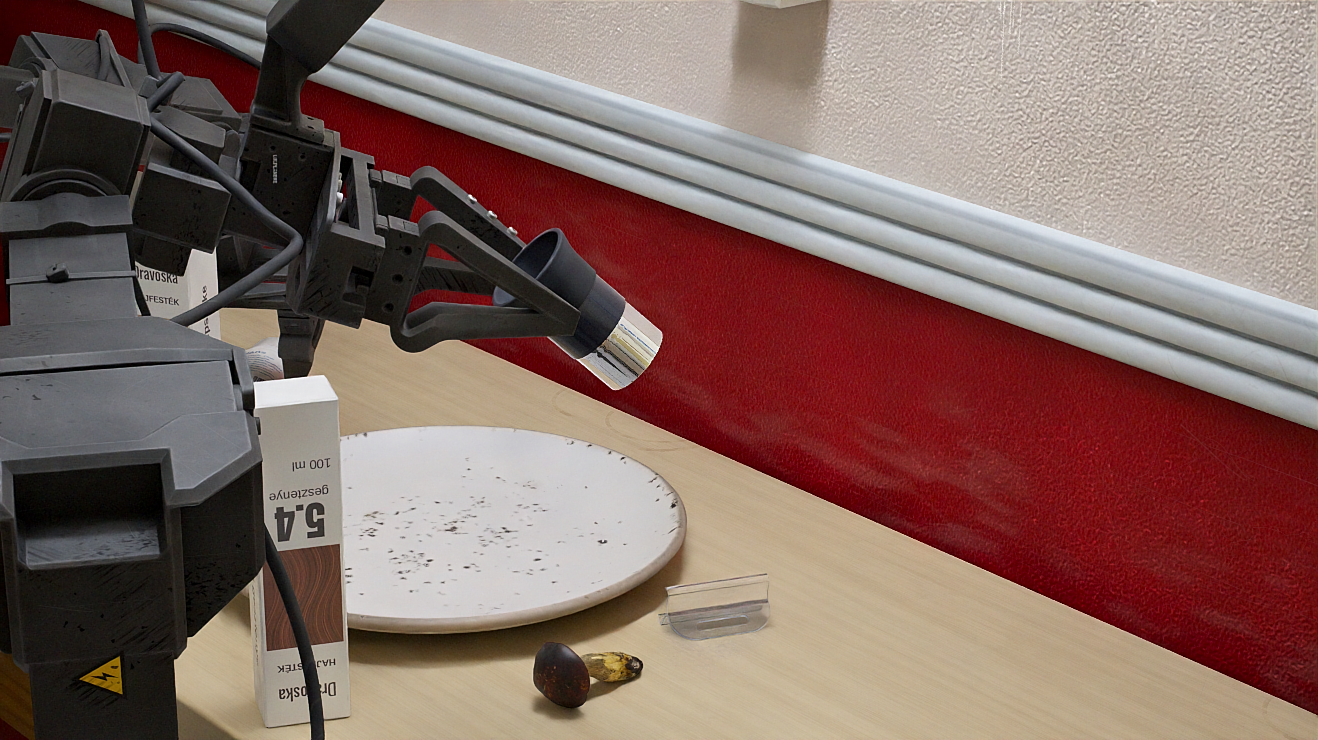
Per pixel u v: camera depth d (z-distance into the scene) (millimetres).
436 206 1131
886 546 1526
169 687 770
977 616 1443
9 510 733
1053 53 1403
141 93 1080
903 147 1503
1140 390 1410
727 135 1601
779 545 1527
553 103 1717
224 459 757
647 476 1557
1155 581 1432
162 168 1050
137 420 783
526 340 1817
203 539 772
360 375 1775
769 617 1440
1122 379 1418
